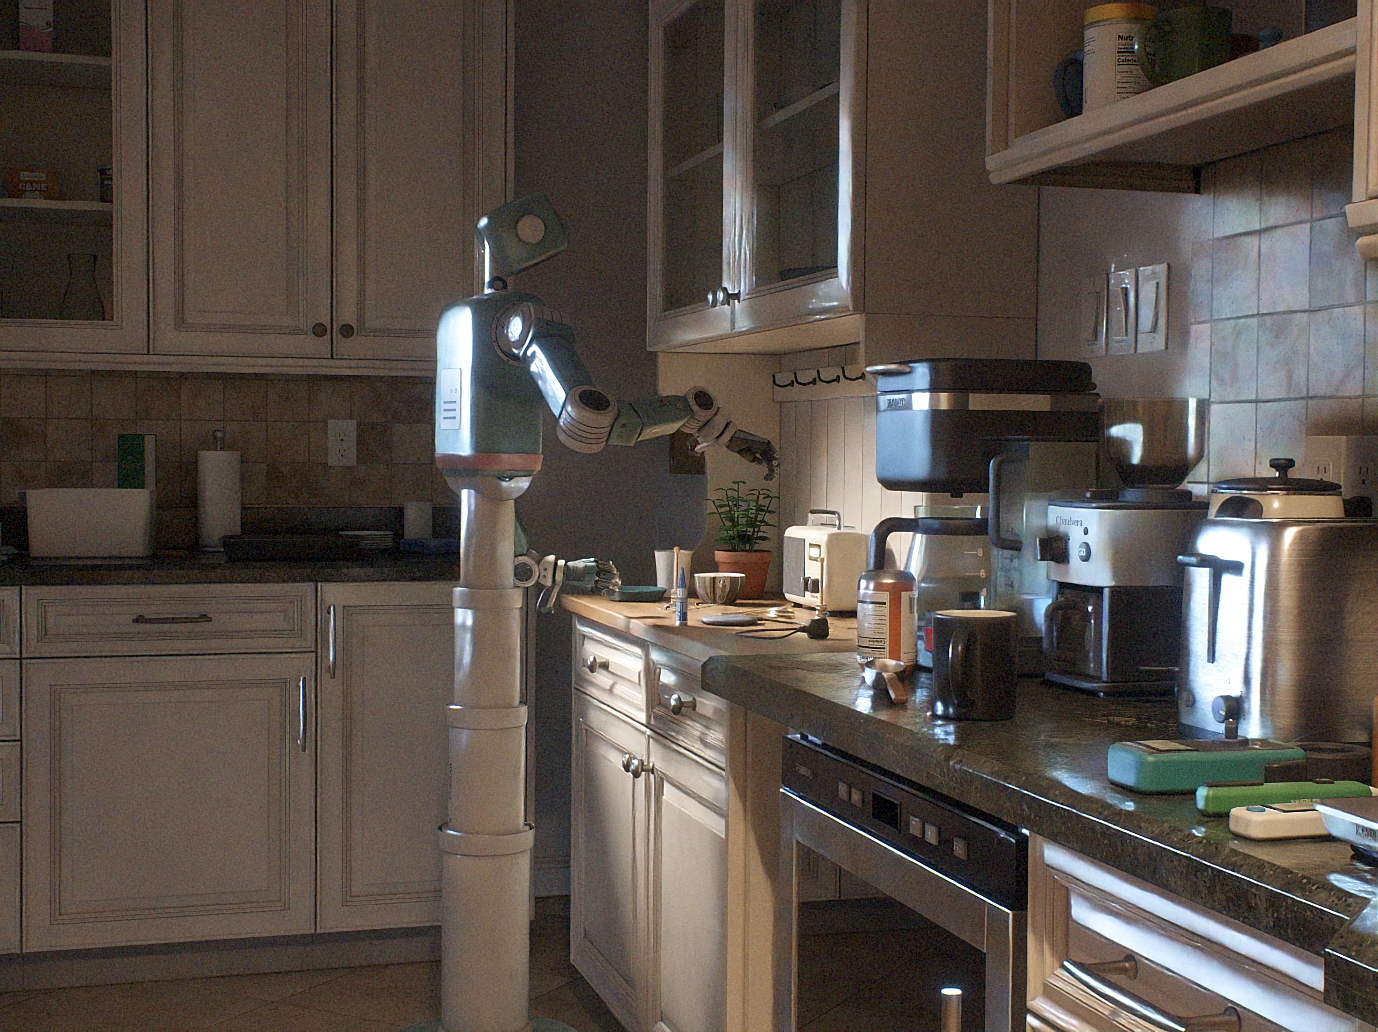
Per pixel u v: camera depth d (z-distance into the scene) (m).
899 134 2.752
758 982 2.230
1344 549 1.495
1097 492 1.929
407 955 4.214
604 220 4.842
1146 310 2.499
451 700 4.144
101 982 4.031
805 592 3.438
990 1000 1.537
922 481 2.110
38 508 4.096
